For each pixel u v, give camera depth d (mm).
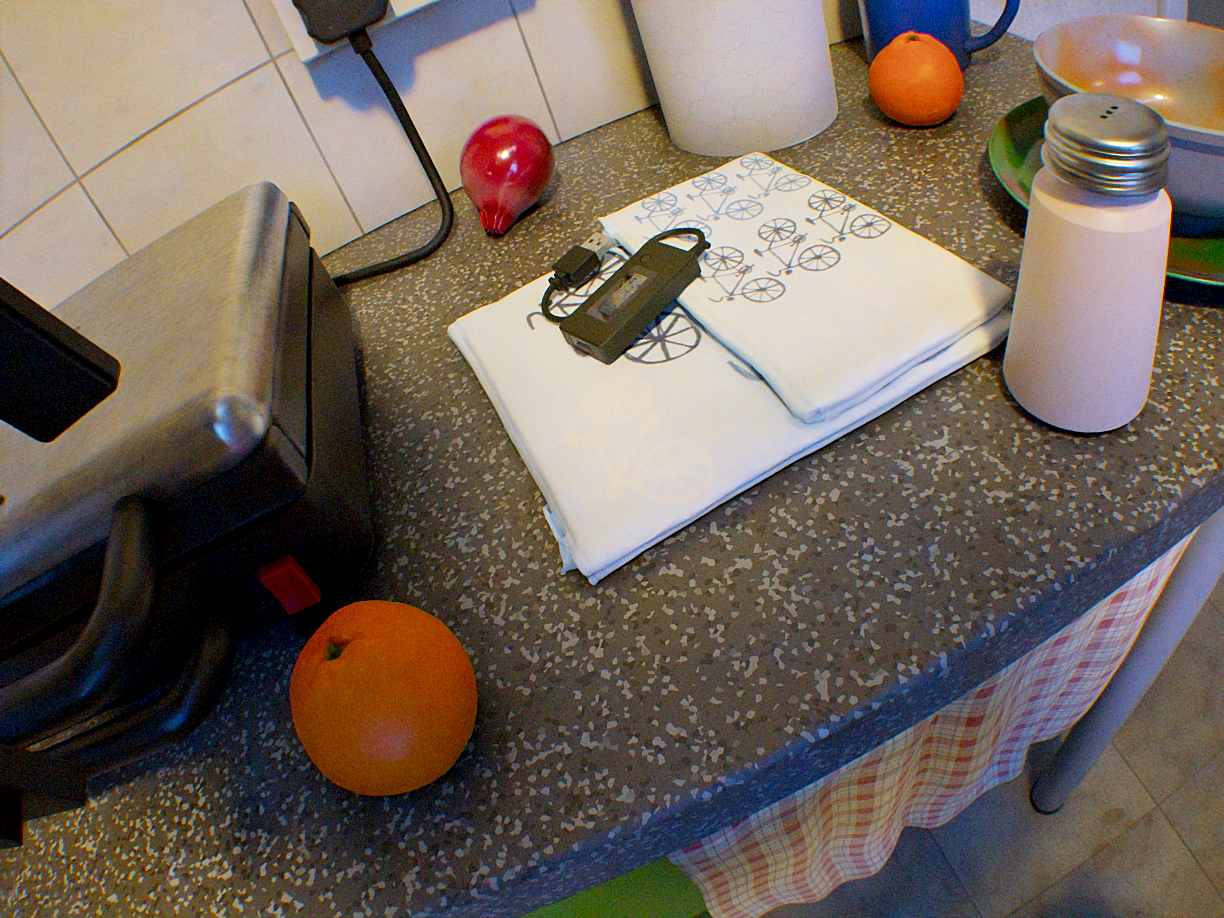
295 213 355
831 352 275
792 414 268
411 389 358
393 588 278
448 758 206
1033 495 229
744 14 359
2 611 213
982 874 875
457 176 494
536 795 211
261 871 212
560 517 267
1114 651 447
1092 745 703
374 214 489
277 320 270
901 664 207
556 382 313
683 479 262
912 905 879
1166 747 889
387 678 197
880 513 242
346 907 198
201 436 206
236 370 219
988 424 253
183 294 266
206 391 209
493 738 227
